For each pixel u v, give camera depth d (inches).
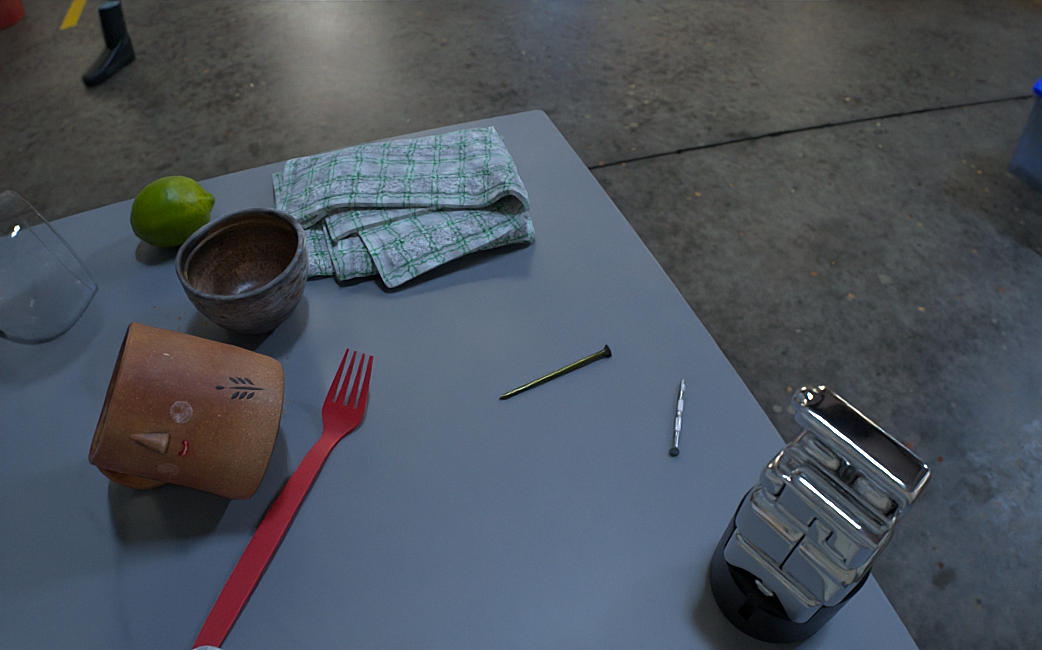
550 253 21.56
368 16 103.25
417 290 20.43
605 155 76.21
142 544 14.71
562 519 15.47
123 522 15.06
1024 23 117.06
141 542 14.74
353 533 15.16
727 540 13.36
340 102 84.46
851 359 56.26
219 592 14.05
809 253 65.47
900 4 115.72
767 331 58.44
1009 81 96.36
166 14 108.55
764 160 76.33
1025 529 44.55
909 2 117.08
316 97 85.51
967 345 57.30
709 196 71.37
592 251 21.64
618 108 83.37
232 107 84.46
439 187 21.71
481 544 15.04
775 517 11.53
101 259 21.46
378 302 20.09
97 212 23.23
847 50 98.70
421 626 13.73
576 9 104.82
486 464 16.46
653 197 71.06
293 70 90.99
